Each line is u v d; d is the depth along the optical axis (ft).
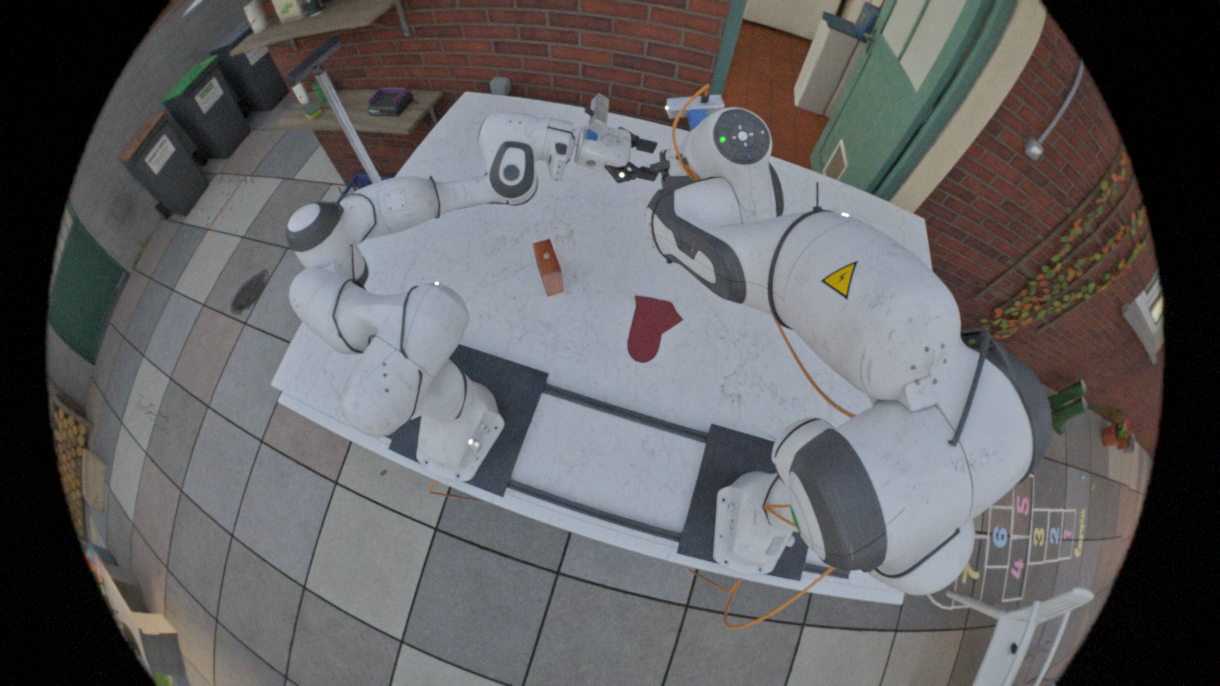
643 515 2.771
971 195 3.811
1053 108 2.124
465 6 3.653
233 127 7.934
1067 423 5.914
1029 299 4.556
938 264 5.075
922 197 4.296
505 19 3.775
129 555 4.172
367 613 4.693
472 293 3.391
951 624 4.589
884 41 4.700
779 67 9.800
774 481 2.135
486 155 2.379
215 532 4.836
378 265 3.489
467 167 3.960
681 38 3.586
